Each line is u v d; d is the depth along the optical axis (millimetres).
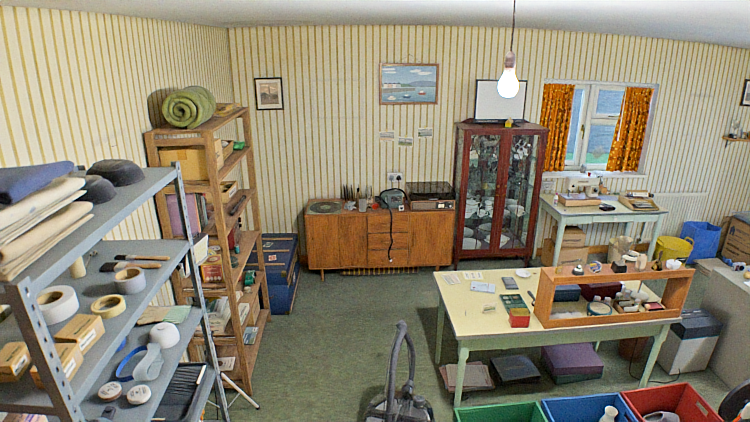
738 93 4128
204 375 1808
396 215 3933
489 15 2460
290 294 3746
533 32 3811
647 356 3101
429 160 4221
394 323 3578
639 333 2405
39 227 881
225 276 2442
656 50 3922
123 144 1931
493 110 3875
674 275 2215
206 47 3131
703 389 2735
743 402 2275
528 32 3809
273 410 2690
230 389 2853
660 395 2477
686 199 4527
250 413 2661
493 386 2871
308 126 4021
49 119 1391
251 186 3133
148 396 1273
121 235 1904
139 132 2092
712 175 4480
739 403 2280
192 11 1974
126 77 1945
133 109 2025
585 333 2370
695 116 4203
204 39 3080
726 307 2793
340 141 4095
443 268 4455
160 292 2304
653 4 1417
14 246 787
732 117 4229
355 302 3872
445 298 2586
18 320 755
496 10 2111
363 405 2741
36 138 1324
